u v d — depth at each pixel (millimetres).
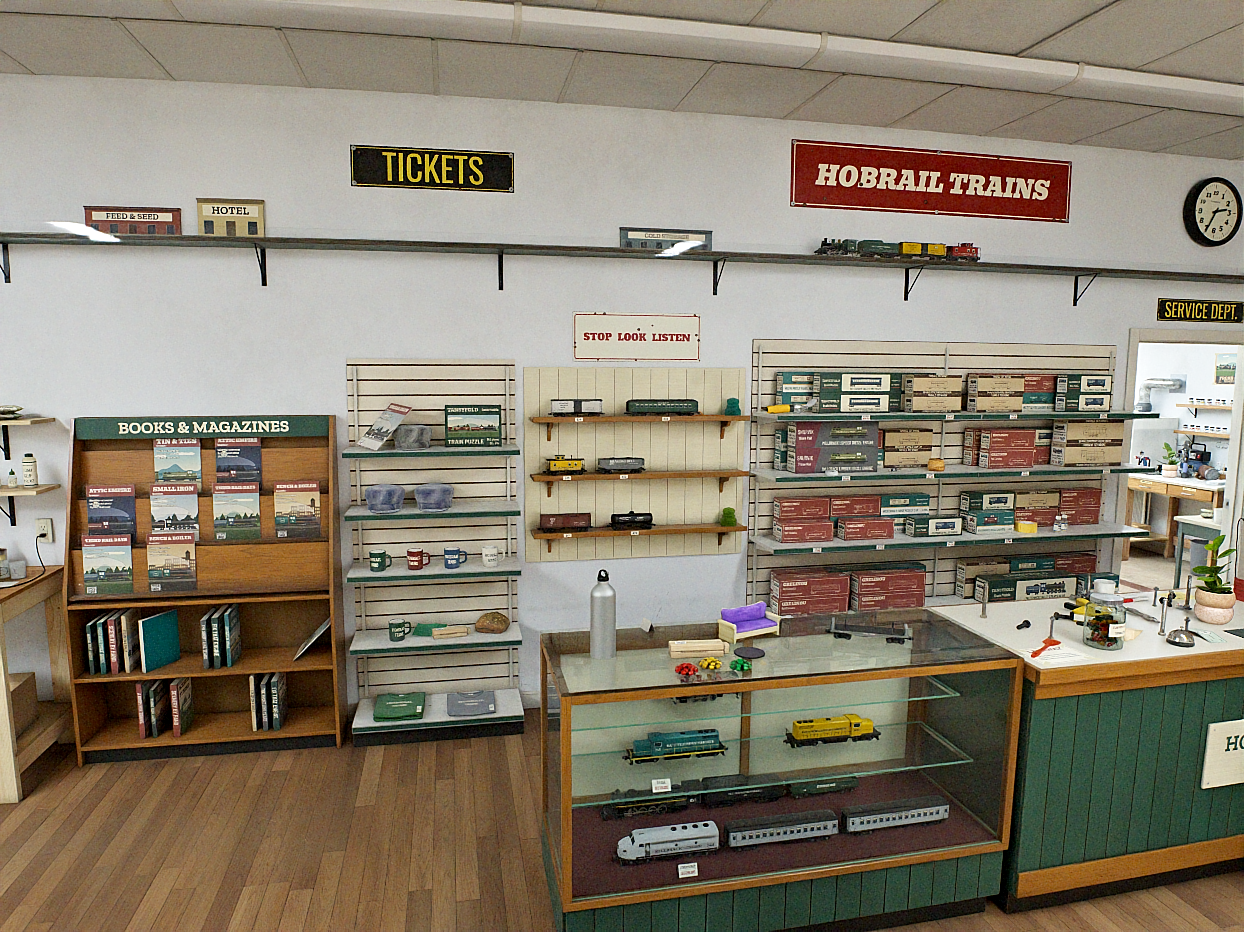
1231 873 2843
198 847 3017
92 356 3706
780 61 3236
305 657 3886
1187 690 2641
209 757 3733
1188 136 4381
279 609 4006
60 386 3693
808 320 4400
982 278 4584
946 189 4469
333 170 3822
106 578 3600
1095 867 2638
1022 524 4560
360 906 2699
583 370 4171
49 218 3599
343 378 3947
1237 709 2699
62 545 3776
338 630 3882
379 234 3900
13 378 3648
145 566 3636
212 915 2634
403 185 3891
